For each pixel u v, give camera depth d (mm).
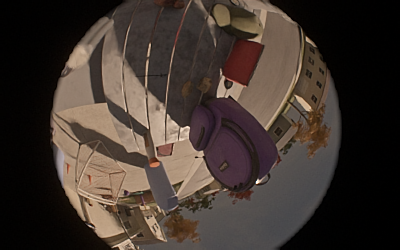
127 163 1328
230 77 280
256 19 74
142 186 2500
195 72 263
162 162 1876
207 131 300
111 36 56
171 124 374
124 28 62
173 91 277
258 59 189
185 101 330
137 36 103
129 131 283
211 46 210
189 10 89
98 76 154
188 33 154
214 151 325
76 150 450
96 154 790
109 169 1140
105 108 604
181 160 2322
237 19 104
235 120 236
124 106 216
